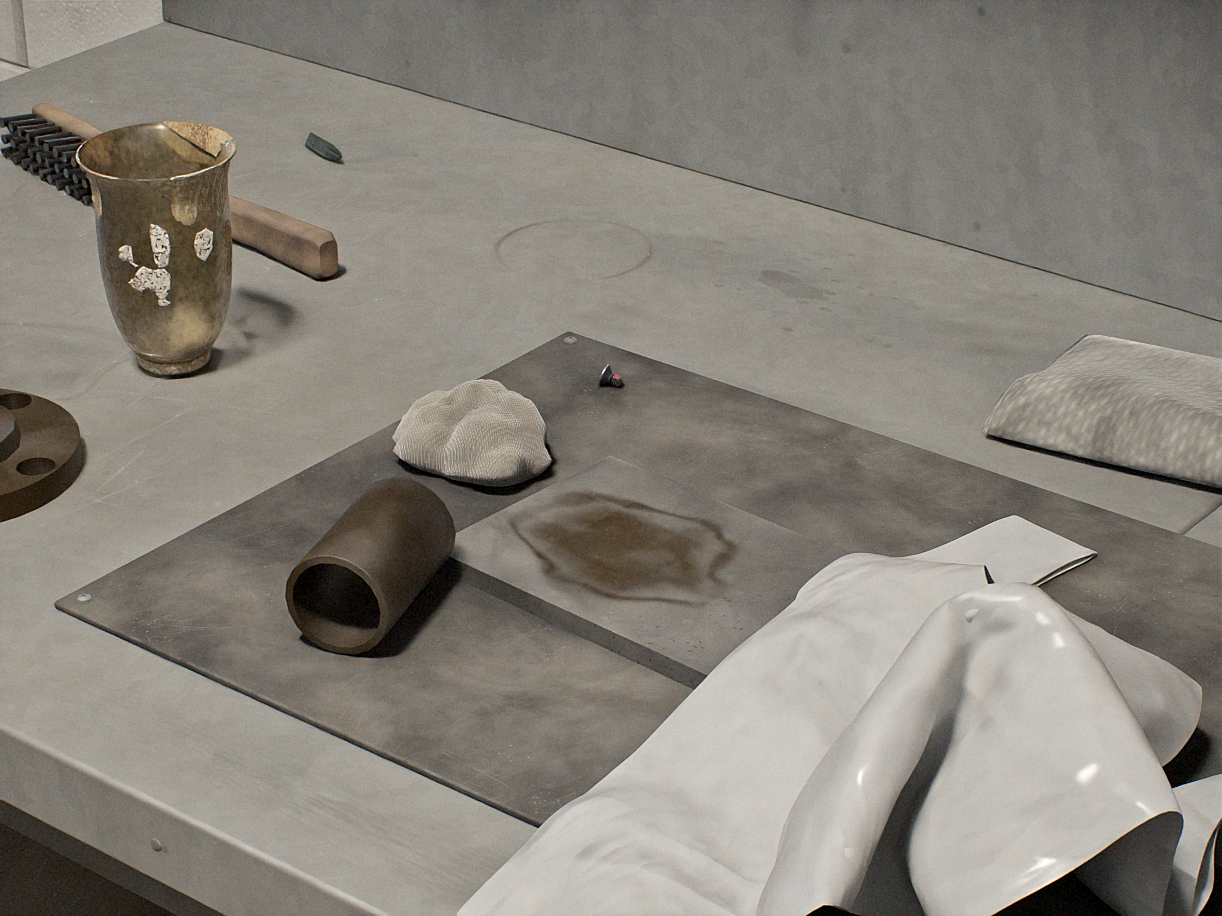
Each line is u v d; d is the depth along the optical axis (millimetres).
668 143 1791
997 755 1065
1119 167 1596
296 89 1919
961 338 1577
